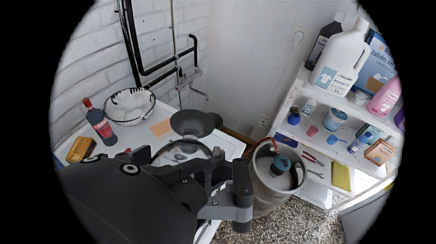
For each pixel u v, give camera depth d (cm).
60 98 41.7
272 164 81.5
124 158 11.5
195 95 126.3
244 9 83.6
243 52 100.7
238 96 125.3
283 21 78.7
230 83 121.1
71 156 33.6
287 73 95.8
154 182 5.9
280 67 95.5
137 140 43.1
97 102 56.0
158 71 79.3
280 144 86.2
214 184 13.0
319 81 64.3
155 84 81.0
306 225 109.3
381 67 58.4
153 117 49.7
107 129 36.8
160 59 77.2
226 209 8.3
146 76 73.5
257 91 114.2
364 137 72.6
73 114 48.5
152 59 72.3
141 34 61.0
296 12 73.1
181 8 73.5
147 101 50.1
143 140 43.4
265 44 91.0
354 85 69.9
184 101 114.9
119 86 62.3
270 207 82.5
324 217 114.1
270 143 85.7
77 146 35.7
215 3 88.4
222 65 114.4
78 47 40.6
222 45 104.4
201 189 8.9
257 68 103.1
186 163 11.1
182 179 9.9
